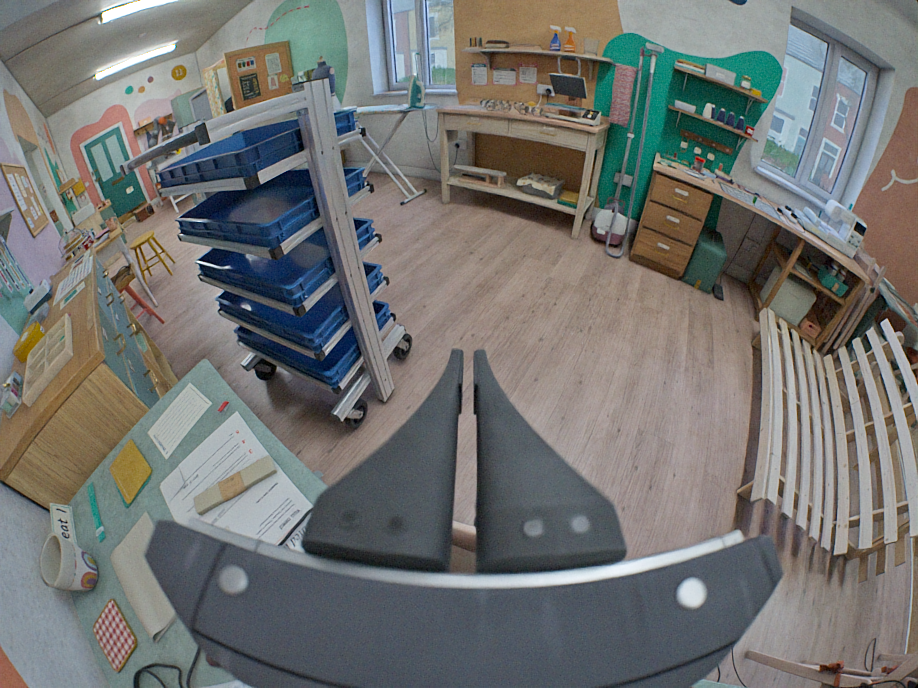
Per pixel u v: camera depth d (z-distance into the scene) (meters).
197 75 3.967
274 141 0.559
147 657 0.179
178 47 2.855
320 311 1.078
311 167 0.657
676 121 1.625
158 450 0.433
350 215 0.815
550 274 1.994
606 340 1.590
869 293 0.920
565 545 0.051
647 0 1.091
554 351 1.552
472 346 1.591
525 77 2.040
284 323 1.044
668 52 1.300
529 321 1.701
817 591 0.492
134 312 1.983
